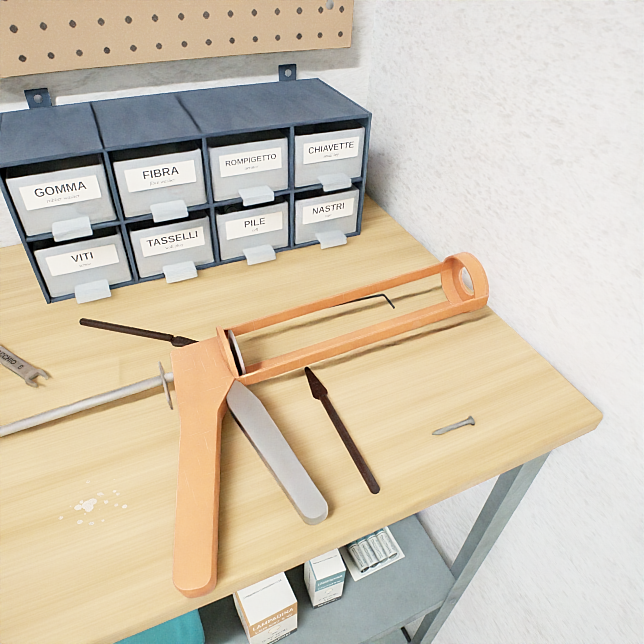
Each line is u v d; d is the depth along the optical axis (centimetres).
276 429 34.3
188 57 49.8
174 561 28.2
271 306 48.9
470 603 72.6
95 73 49.0
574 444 45.7
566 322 43.0
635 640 44.1
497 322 48.3
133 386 37.3
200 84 54.0
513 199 45.1
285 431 37.8
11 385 40.0
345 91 61.7
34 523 31.4
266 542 31.3
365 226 61.1
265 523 32.2
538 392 41.7
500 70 42.4
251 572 30.0
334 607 66.8
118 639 27.9
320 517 30.4
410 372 42.9
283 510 32.9
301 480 31.7
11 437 36.2
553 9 36.0
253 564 30.2
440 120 51.5
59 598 28.1
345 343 39.6
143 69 50.6
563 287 42.4
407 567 71.2
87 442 36.3
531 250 44.7
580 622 50.8
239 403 35.8
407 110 56.3
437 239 57.6
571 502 47.9
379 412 39.5
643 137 32.6
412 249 57.6
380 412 39.5
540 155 40.9
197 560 28.2
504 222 46.9
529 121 41.0
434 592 68.7
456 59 46.9
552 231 41.9
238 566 30.0
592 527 46.0
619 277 37.1
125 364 42.3
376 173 66.3
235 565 30.1
